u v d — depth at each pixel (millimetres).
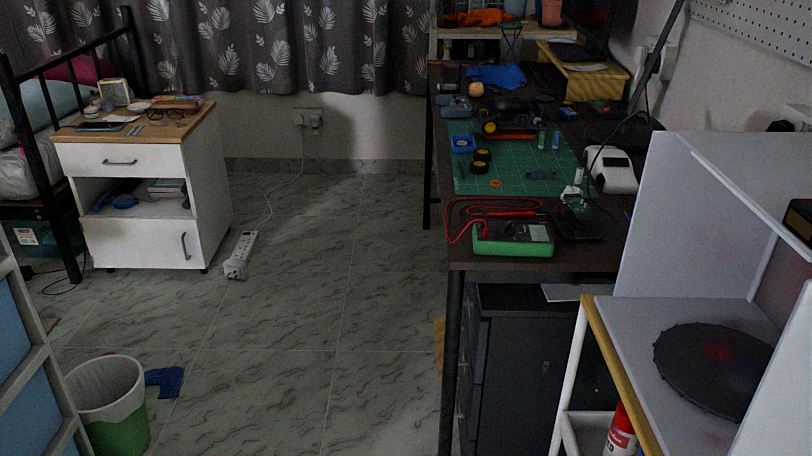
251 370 1754
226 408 1624
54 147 2066
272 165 2977
